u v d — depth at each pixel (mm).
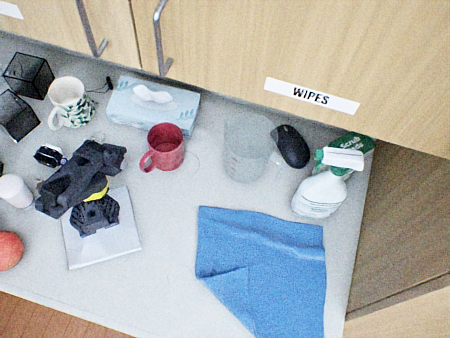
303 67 494
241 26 467
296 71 503
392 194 855
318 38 449
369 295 810
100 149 849
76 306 887
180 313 893
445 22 387
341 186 869
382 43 429
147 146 1061
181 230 972
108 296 900
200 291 915
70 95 1084
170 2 468
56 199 759
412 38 413
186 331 879
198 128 1093
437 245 599
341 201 912
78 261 914
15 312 1710
